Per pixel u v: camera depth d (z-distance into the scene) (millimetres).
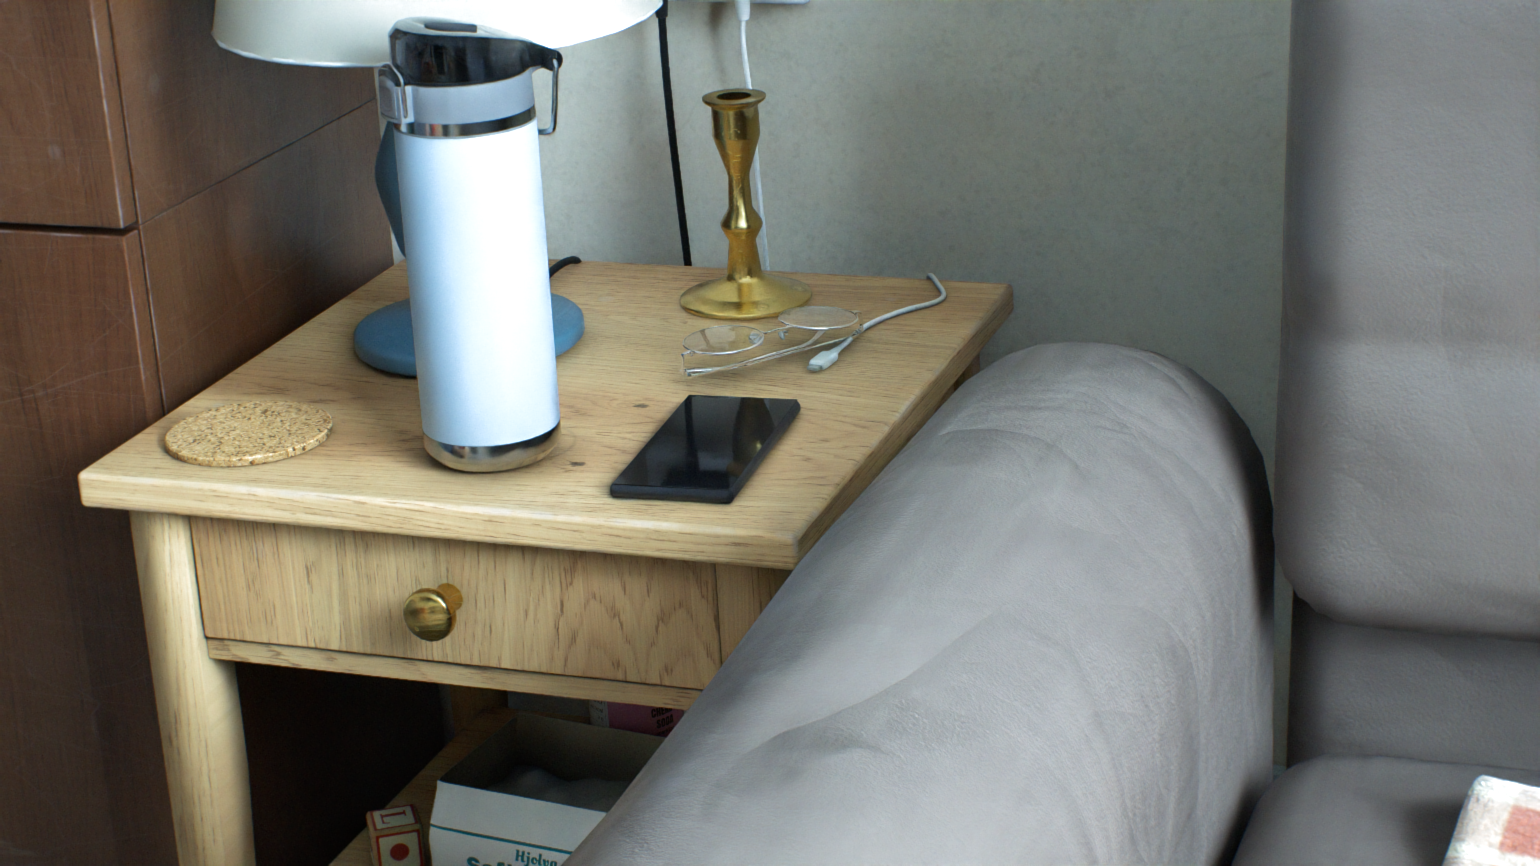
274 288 1976
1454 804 1323
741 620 1589
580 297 1950
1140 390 1391
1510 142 1264
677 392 1759
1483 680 1428
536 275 1613
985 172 1989
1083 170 1964
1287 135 1346
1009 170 1982
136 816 1959
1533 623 1327
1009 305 1921
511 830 1849
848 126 2011
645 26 2037
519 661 1654
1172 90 1923
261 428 1722
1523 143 1261
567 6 1686
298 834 2064
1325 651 1457
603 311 1918
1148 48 1919
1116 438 1328
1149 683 1210
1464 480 1310
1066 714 1127
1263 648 1441
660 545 1566
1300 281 1338
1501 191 1270
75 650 1926
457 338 1606
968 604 1148
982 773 1060
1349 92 1291
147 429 1749
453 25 1578
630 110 2064
